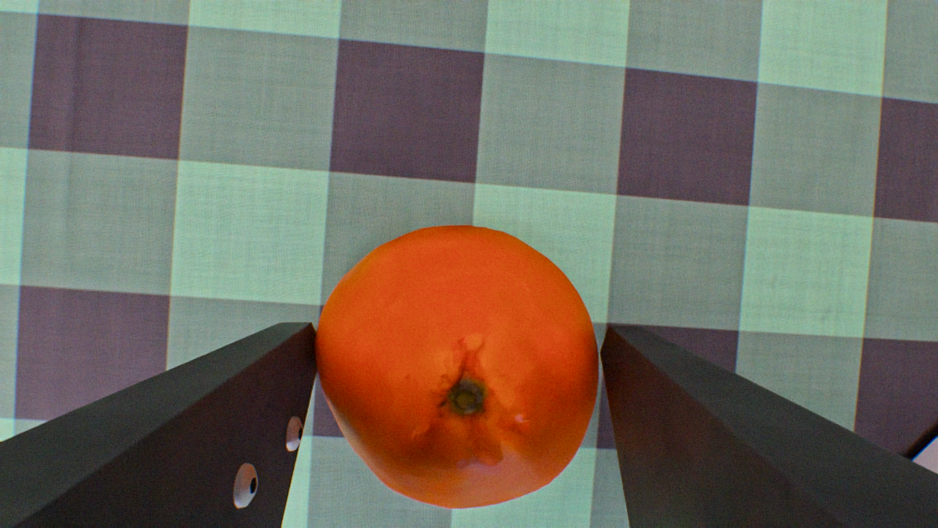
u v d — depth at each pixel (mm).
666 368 78
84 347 131
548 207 139
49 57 129
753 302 144
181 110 131
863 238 146
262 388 82
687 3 141
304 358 103
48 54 129
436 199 137
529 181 139
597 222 140
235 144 133
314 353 110
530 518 141
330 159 135
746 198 143
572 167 139
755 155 143
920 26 146
